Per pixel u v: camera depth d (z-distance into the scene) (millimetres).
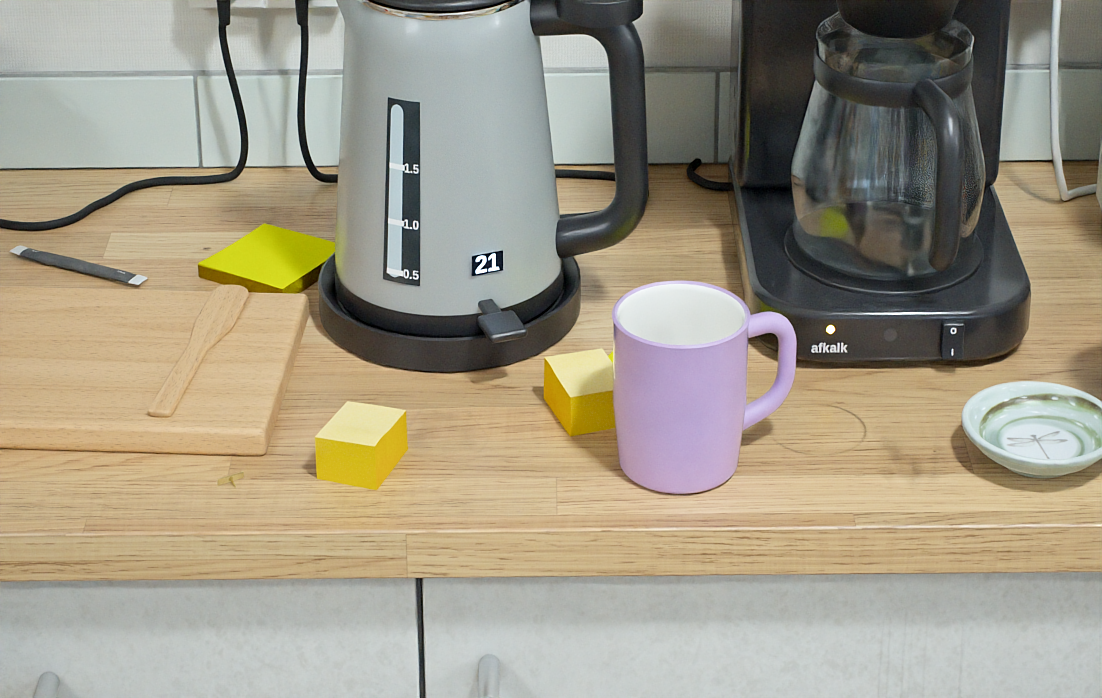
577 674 1526
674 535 1464
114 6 1866
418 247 1607
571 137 1900
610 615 1509
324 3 1841
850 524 1465
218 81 1879
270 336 1632
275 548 1466
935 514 1474
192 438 1532
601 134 1899
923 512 1476
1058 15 1770
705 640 1517
